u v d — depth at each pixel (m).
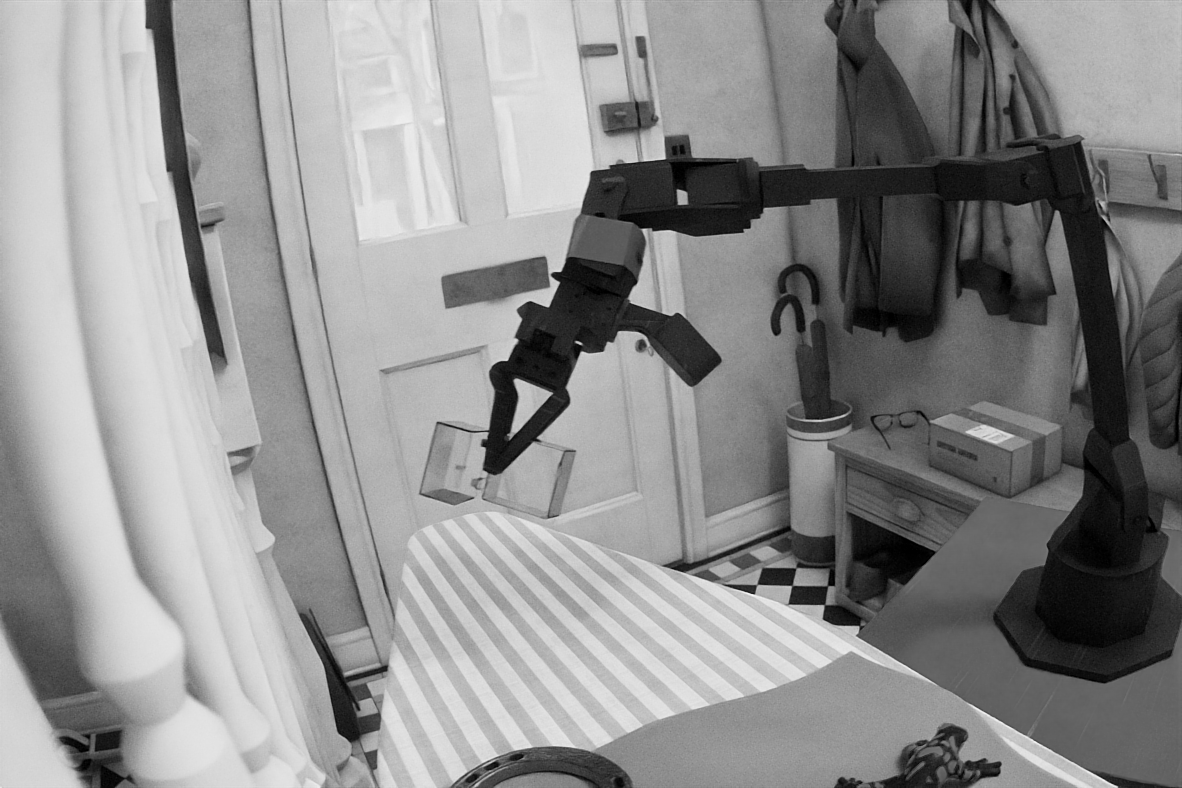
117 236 0.236
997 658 0.625
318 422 1.944
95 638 0.149
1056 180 0.499
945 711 0.472
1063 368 1.625
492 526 0.874
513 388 0.619
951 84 1.560
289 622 0.982
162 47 0.525
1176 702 0.477
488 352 2.119
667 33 2.149
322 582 2.042
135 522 0.250
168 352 0.356
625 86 2.130
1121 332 1.390
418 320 2.025
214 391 0.782
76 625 0.152
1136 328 1.391
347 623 2.091
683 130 2.227
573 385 2.254
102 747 1.618
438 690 0.593
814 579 2.286
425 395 2.086
